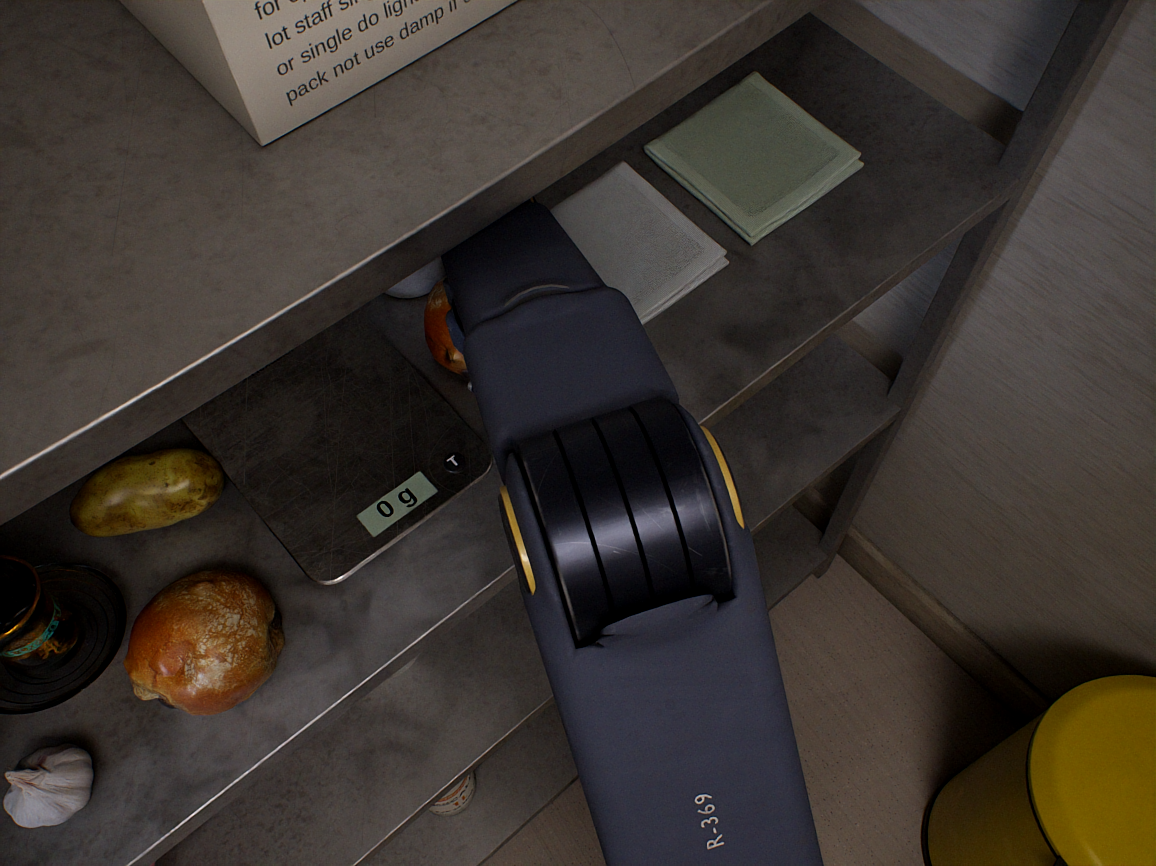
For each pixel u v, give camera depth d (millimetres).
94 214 454
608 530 323
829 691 1736
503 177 463
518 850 1630
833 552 1743
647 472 326
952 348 1302
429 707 1157
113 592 784
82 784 709
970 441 1385
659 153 991
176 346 421
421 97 485
